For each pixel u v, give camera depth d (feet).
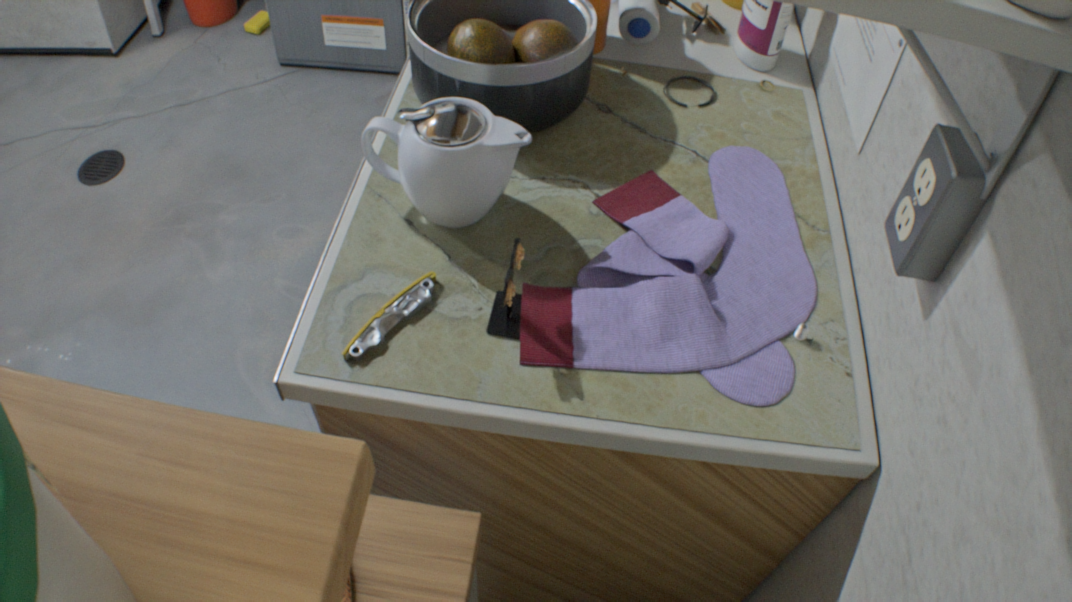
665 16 3.215
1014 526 1.237
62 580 0.396
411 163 2.113
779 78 2.968
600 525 2.457
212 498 0.624
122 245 6.125
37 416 0.659
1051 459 1.160
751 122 2.761
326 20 7.219
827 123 2.773
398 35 7.274
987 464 1.382
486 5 2.838
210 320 5.682
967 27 0.957
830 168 2.633
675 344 2.088
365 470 0.665
